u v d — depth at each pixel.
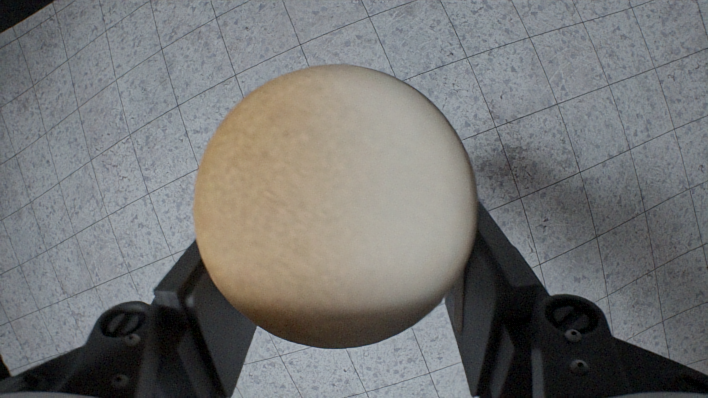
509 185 0.374
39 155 0.422
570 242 0.373
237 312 0.080
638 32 0.340
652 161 0.354
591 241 0.371
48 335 0.453
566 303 0.054
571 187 0.368
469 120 0.371
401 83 0.054
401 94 0.051
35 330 0.455
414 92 0.053
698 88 0.339
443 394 0.403
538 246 0.377
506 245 0.067
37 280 0.444
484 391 0.065
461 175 0.050
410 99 0.051
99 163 0.413
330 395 0.415
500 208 0.377
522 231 0.377
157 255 0.416
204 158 0.053
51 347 0.455
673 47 0.337
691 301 0.364
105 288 0.430
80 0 0.394
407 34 0.367
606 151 0.359
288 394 0.420
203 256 0.052
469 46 0.363
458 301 0.082
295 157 0.050
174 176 0.404
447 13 0.361
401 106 0.051
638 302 0.371
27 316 0.454
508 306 0.056
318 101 0.051
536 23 0.353
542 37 0.354
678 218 0.357
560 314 0.051
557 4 0.347
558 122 0.362
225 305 0.073
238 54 0.384
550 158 0.367
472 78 0.366
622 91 0.350
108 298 0.431
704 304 0.363
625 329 0.376
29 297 0.449
